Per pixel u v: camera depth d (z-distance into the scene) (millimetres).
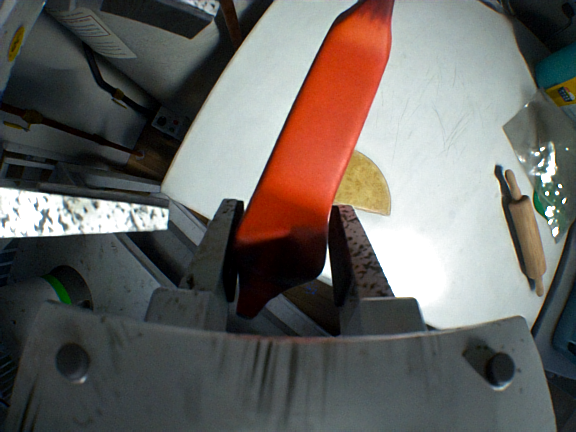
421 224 360
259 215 73
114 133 1097
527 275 355
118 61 488
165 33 412
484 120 357
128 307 508
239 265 76
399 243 360
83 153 945
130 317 509
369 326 56
